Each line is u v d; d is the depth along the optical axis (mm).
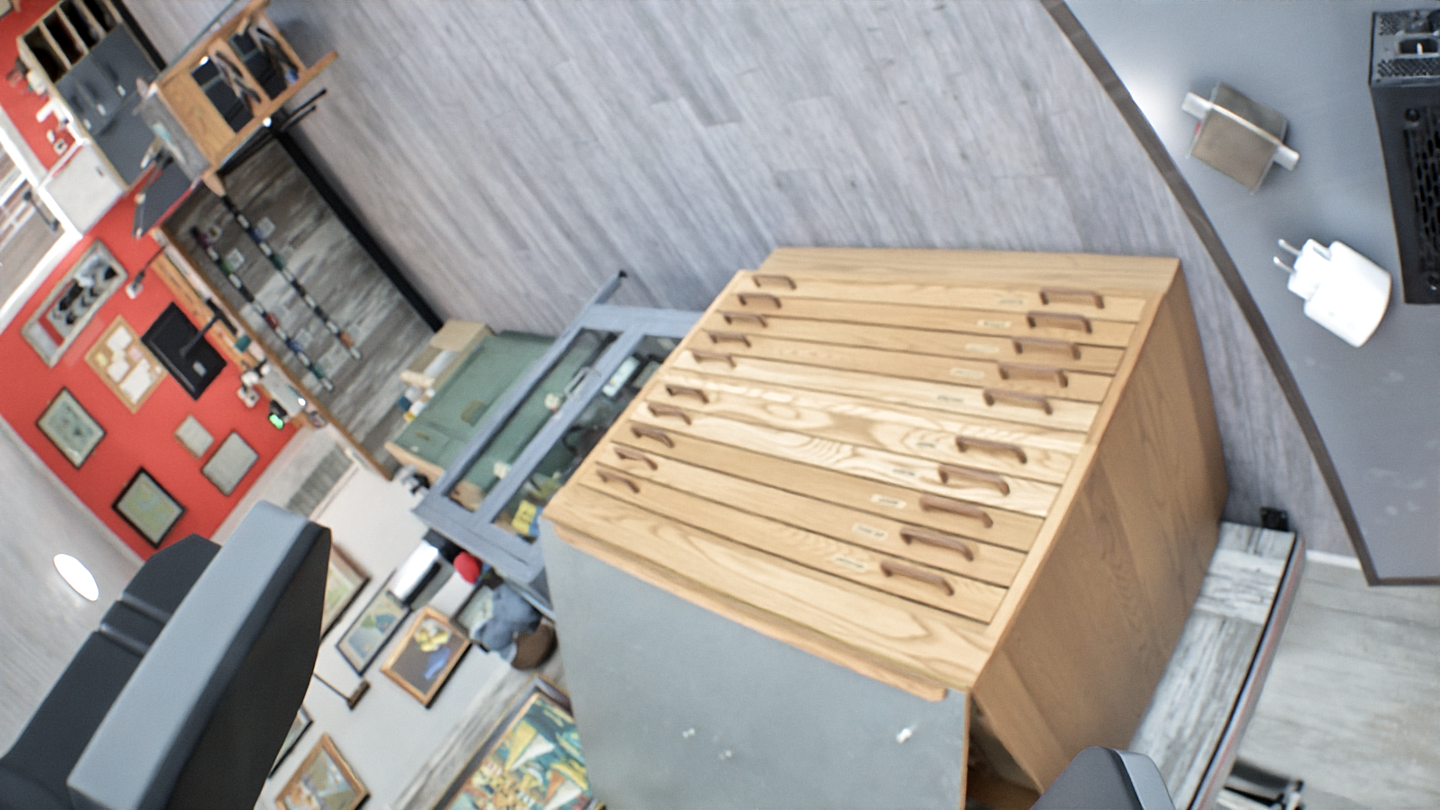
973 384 1693
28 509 4106
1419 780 2435
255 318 4359
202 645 52
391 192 4087
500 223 3572
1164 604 1790
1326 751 2735
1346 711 2449
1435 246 362
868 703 1380
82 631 3418
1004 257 1973
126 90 4811
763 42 1938
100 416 5394
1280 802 3221
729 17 1935
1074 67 1497
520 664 3179
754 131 2204
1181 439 1729
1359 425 586
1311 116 444
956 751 1253
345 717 3590
